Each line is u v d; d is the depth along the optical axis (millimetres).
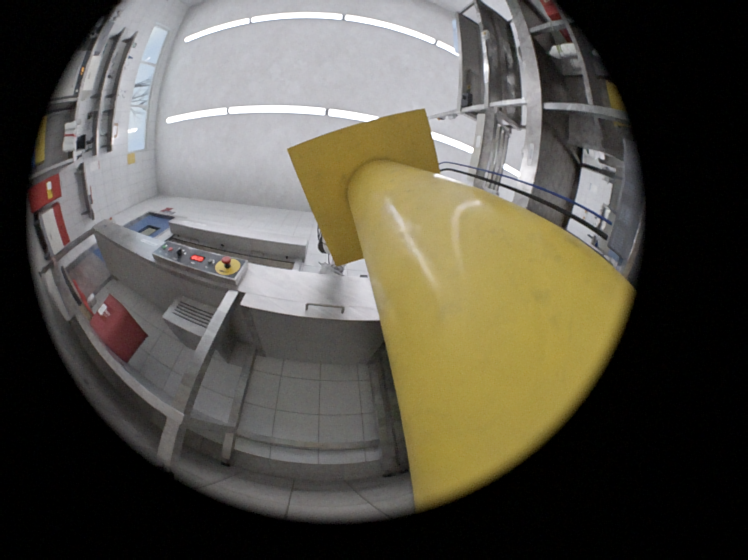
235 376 550
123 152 1404
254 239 1496
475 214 79
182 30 1186
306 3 1389
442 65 1849
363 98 2157
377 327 554
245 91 2033
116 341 186
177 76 1693
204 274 549
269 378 599
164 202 2273
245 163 2476
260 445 240
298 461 199
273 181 2603
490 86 685
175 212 2016
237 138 2317
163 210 1996
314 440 322
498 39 462
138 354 341
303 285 649
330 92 2120
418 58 1842
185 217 1941
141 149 1871
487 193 98
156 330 557
